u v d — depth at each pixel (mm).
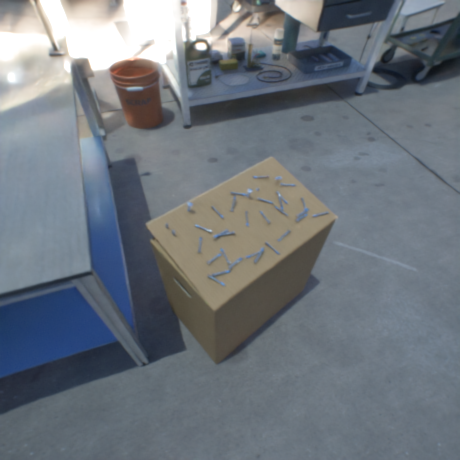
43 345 976
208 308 796
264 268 841
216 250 840
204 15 3136
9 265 605
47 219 681
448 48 2572
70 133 889
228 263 820
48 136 878
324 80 2256
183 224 859
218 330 894
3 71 1116
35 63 1167
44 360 948
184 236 842
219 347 1024
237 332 1059
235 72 2272
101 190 1424
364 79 2369
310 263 1127
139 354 1049
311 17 1977
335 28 1996
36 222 675
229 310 844
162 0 2918
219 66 2313
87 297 685
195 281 789
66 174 776
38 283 581
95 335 997
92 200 1382
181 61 1813
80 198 724
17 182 756
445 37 2320
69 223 675
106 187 1437
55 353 961
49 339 988
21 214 690
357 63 2402
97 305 724
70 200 719
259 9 3217
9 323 1021
